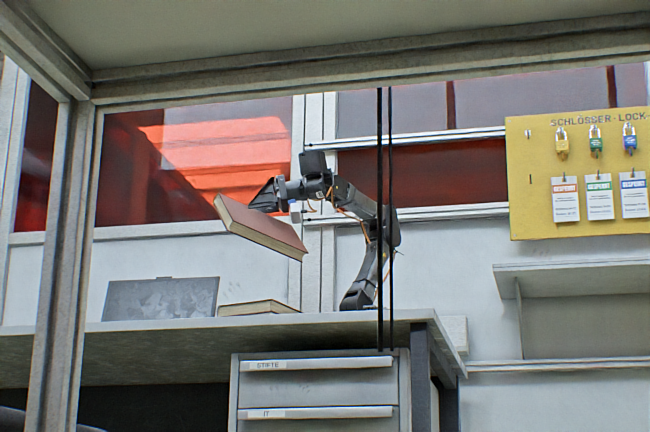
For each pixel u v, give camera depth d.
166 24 1.241
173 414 3.196
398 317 2.429
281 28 1.246
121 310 3.079
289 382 2.532
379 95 1.353
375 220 3.029
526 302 3.223
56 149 1.325
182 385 3.220
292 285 3.391
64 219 1.301
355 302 2.853
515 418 3.117
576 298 3.193
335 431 2.469
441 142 3.430
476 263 3.298
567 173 3.262
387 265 3.361
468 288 3.277
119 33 1.262
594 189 3.209
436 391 2.979
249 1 1.189
